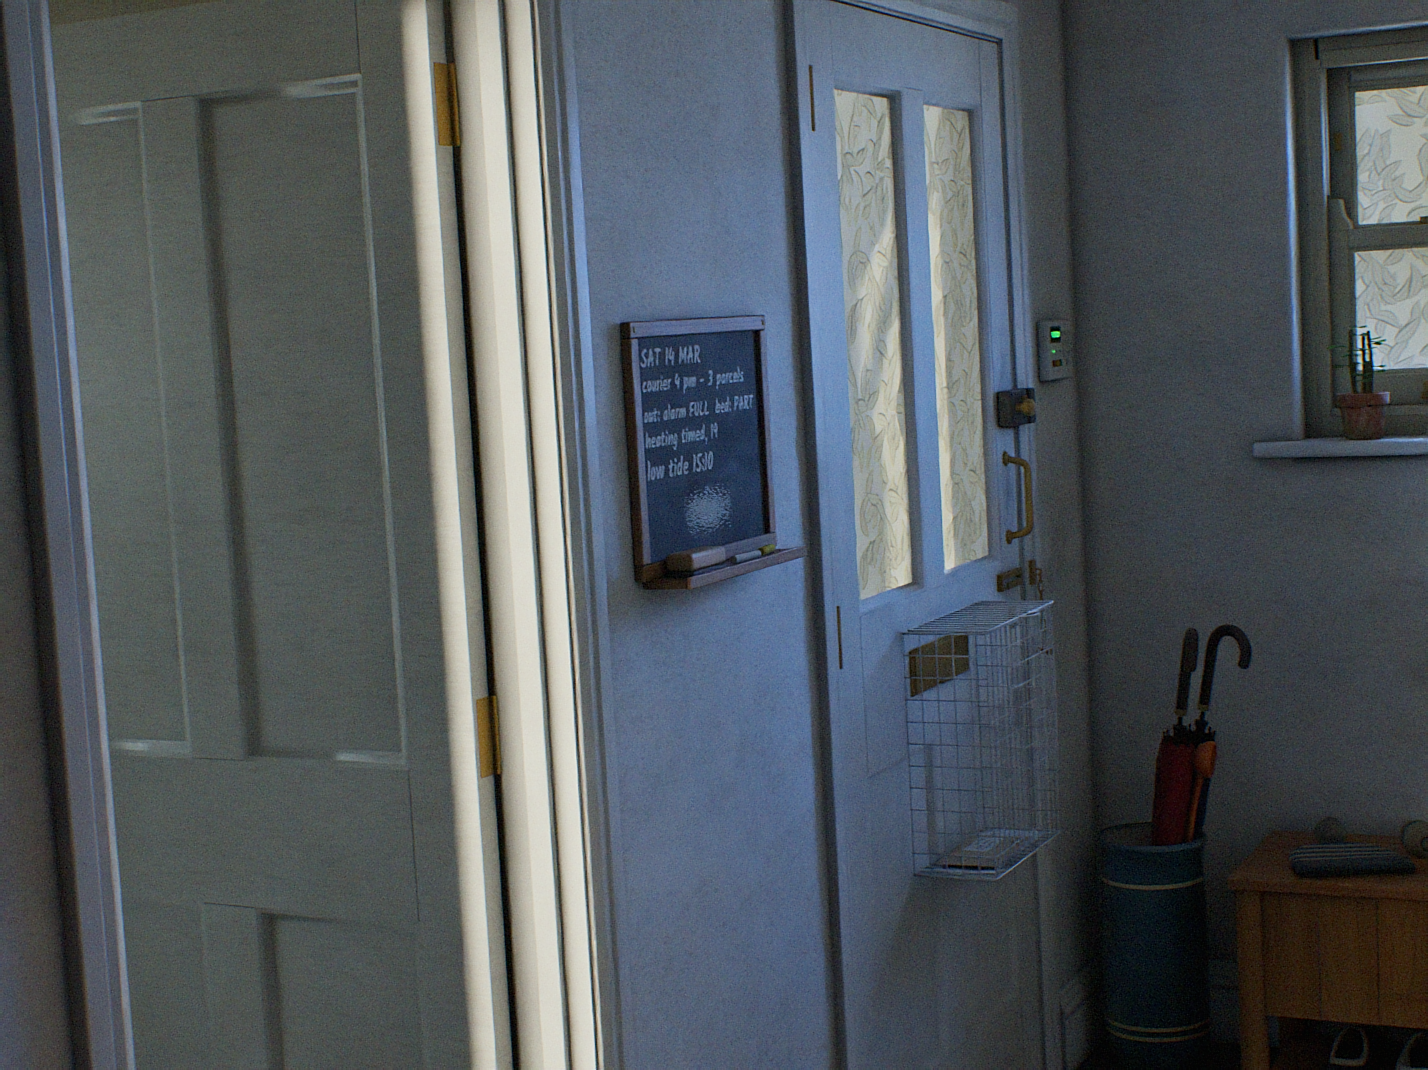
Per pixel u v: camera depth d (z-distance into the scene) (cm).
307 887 297.7
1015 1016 432.7
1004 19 427.1
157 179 296.6
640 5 298.7
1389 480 446.3
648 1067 298.1
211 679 301.6
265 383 293.5
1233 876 426.3
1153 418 465.7
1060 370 453.1
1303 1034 460.0
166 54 293.6
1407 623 447.8
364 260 284.0
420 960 290.5
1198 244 457.7
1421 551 445.1
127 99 297.5
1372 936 417.7
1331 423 458.7
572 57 278.6
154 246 298.1
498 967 287.0
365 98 279.7
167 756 306.8
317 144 285.5
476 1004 286.9
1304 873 422.1
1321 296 457.0
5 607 193.5
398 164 278.5
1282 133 448.3
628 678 294.0
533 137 274.6
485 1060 287.2
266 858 300.5
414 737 286.9
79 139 303.8
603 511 288.4
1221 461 460.5
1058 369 451.9
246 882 302.6
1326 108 456.3
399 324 281.0
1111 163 463.7
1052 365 448.4
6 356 193.9
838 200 358.2
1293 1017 426.0
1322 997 423.0
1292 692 459.3
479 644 283.6
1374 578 449.7
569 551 279.4
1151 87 458.4
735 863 322.3
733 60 324.1
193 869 306.7
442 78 277.0
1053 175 458.6
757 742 329.3
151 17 294.1
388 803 290.0
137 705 309.9
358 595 290.2
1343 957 420.5
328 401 289.1
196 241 294.7
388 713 290.0
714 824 316.4
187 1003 311.6
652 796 299.8
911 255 386.9
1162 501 466.7
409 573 284.4
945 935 398.8
